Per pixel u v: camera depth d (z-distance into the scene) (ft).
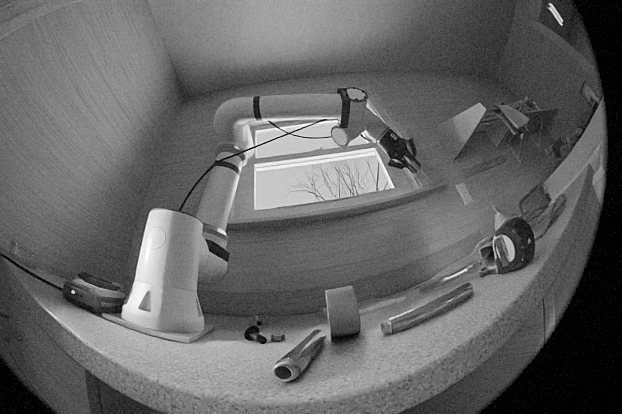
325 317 1.153
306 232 2.248
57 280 0.748
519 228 0.273
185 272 0.863
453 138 2.393
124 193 2.477
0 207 0.543
